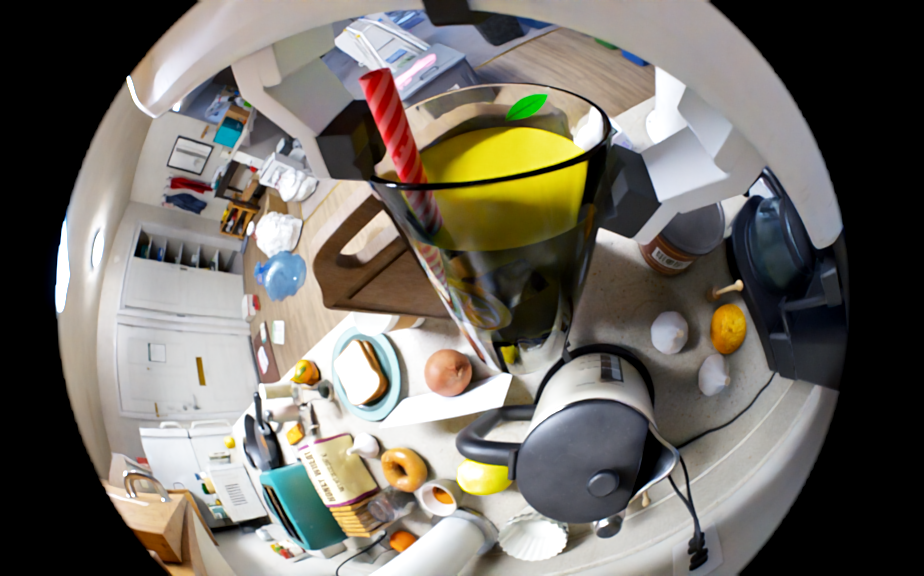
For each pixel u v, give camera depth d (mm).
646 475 159
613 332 357
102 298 769
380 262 197
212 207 2710
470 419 446
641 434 150
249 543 602
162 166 1507
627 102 1096
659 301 326
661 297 325
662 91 210
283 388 646
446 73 1066
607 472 141
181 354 1785
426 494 422
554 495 170
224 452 1099
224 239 2964
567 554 279
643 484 151
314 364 641
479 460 220
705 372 253
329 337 628
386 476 474
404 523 488
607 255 370
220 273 2755
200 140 1752
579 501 159
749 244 211
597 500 152
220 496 710
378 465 531
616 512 145
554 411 191
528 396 406
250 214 3075
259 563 397
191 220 2474
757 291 204
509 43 1504
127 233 1276
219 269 3399
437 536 354
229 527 834
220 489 741
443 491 423
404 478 468
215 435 1196
